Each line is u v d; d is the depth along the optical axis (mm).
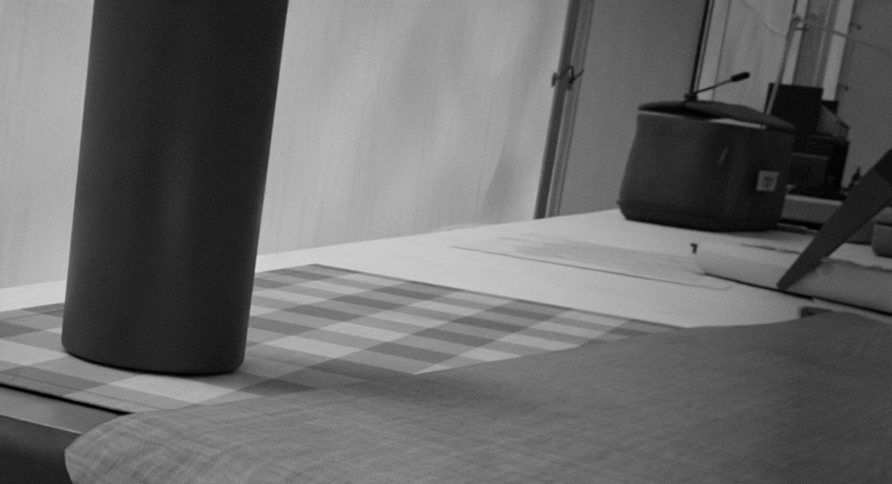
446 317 607
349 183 1286
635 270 930
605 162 2312
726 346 606
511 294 724
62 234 863
